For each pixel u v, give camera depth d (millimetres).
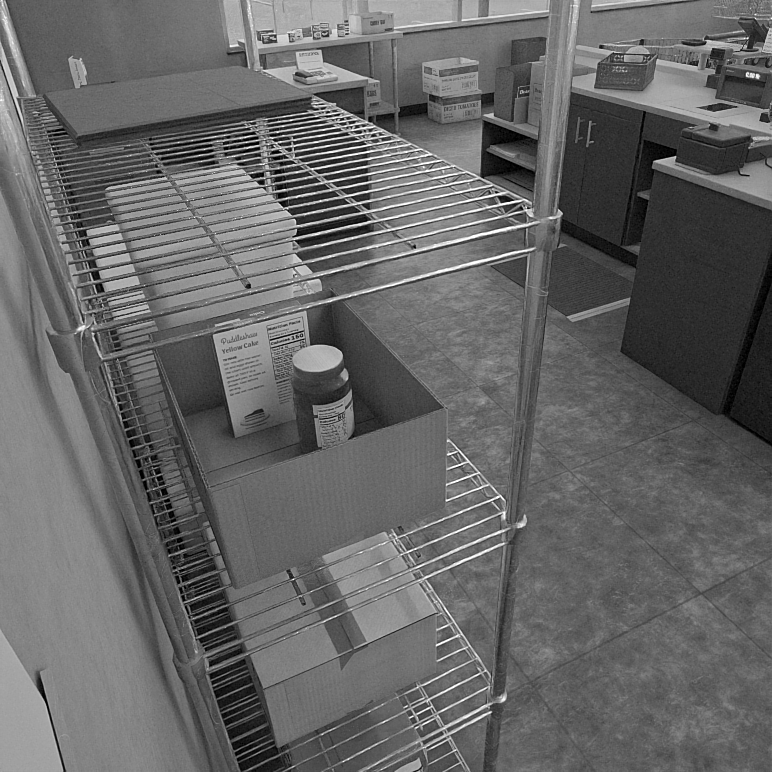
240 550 778
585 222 3937
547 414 2697
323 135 925
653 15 7556
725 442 2513
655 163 2560
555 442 2552
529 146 4629
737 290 2394
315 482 776
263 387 1014
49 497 392
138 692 510
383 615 1069
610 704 1704
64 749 248
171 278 563
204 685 767
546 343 3140
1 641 217
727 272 2410
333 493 798
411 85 6727
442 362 3043
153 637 780
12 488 305
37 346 552
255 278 1145
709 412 2665
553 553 2112
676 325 2701
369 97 6105
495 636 1034
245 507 749
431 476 862
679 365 2748
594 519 2222
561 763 1590
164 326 1132
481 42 6821
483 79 7039
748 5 7930
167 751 575
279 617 1075
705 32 7994
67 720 274
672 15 7667
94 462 728
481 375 2944
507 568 930
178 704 836
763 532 2147
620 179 3590
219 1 5664
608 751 1609
